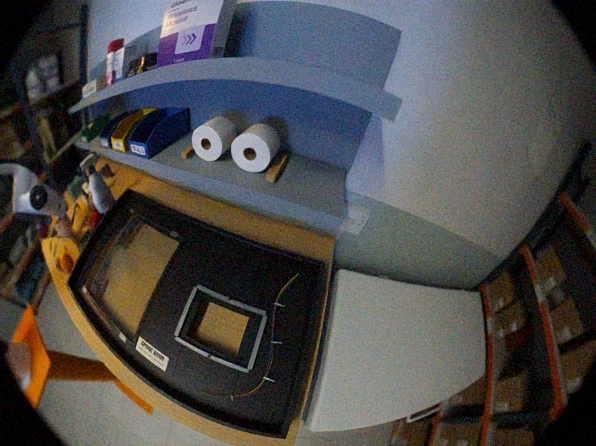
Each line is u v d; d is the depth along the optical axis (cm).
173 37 15.4
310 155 43.4
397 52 22.6
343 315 46.5
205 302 37.0
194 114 39.6
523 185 25.4
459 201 41.7
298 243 56.0
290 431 17.2
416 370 33.2
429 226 51.0
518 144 19.4
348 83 17.1
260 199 31.9
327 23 20.9
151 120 33.9
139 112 36.1
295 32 23.5
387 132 36.3
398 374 33.0
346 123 36.2
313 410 25.4
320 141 40.4
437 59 19.6
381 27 18.6
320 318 41.2
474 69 15.7
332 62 27.4
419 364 34.8
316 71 16.8
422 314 49.1
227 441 10.9
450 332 43.1
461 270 63.1
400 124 34.1
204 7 11.8
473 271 62.2
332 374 33.5
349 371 34.4
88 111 34.8
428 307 51.4
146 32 16.5
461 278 67.6
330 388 30.3
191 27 14.8
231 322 35.6
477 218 42.9
